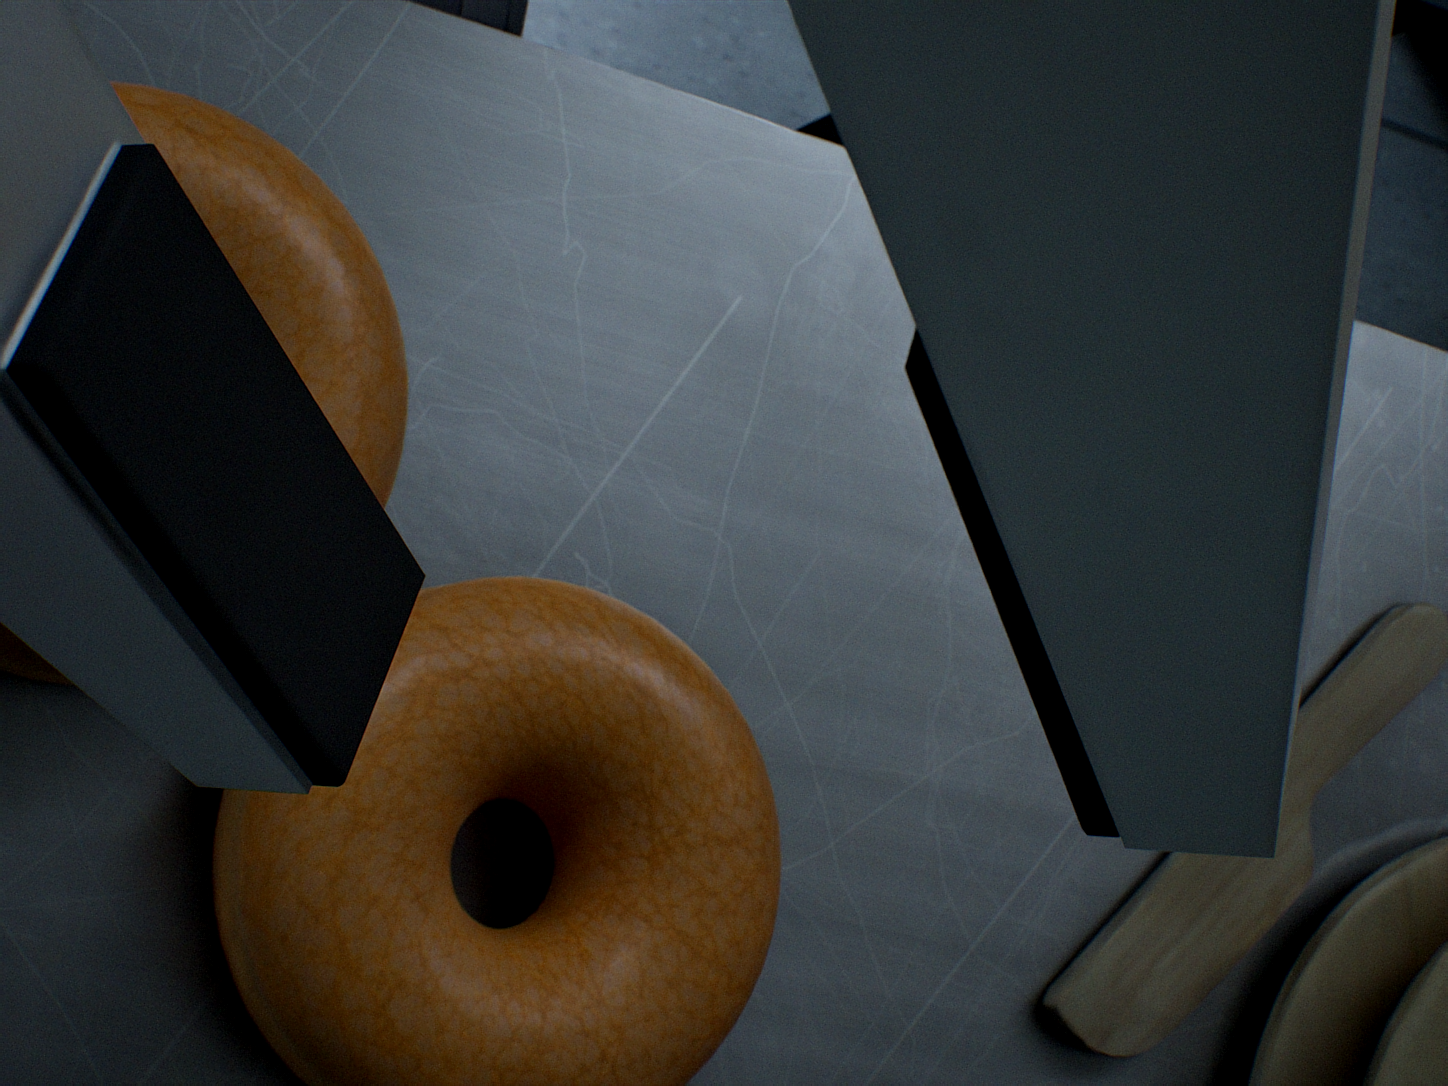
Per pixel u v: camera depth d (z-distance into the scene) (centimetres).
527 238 49.5
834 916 50.9
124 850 45.5
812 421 51.6
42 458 12.0
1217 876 53.7
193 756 14.0
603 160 50.3
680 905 45.2
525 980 44.3
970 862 52.2
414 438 48.3
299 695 13.5
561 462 49.4
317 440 13.6
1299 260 8.9
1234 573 10.4
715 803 45.5
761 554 50.9
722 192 51.3
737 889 45.6
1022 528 10.5
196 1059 45.7
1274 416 9.6
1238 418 9.6
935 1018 51.6
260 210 43.1
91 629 13.1
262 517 13.2
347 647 13.9
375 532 14.2
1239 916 53.8
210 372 12.8
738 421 51.0
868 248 52.5
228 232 42.9
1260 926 54.1
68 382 11.8
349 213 44.8
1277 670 10.9
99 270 12.0
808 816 50.9
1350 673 55.4
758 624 50.8
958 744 52.3
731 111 51.5
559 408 49.5
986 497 10.4
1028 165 8.9
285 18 48.0
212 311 12.8
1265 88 8.3
